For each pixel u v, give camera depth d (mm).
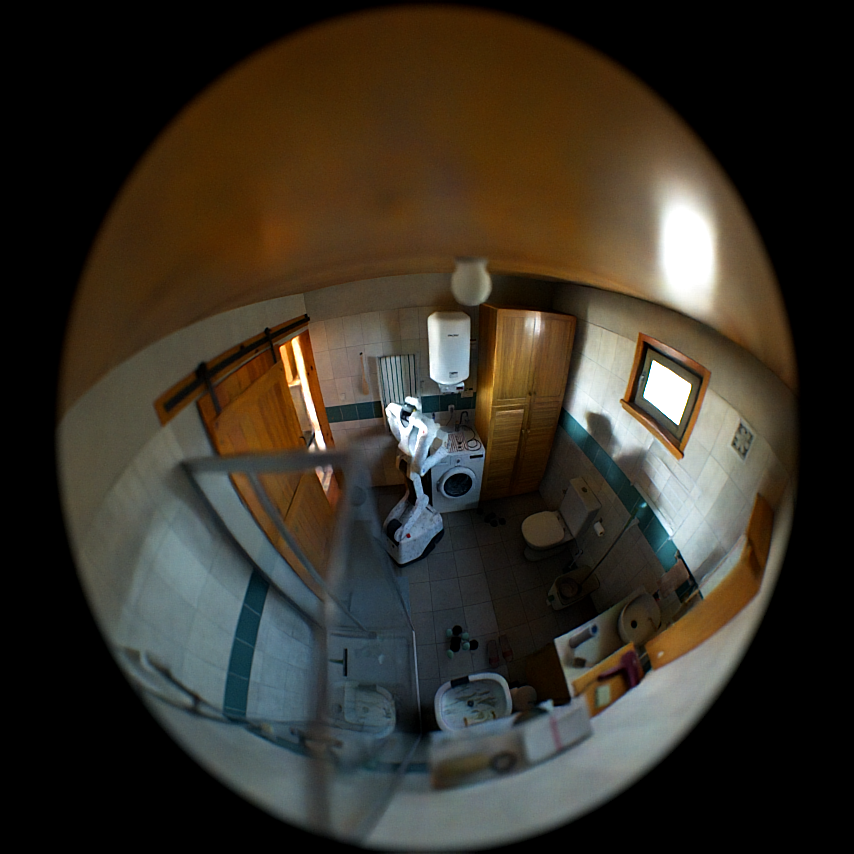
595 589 1494
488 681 1054
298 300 1812
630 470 1321
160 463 456
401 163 117
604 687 383
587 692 417
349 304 2035
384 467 3036
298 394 2799
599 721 252
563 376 2056
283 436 1512
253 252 231
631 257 253
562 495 2343
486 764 216
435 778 205
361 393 2499
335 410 2561
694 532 637
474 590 1960
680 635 257
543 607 1696
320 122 50
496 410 2169
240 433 1015
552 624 1536
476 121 64
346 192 154
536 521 2033
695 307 326
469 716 891
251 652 669
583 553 1873
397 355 2276
